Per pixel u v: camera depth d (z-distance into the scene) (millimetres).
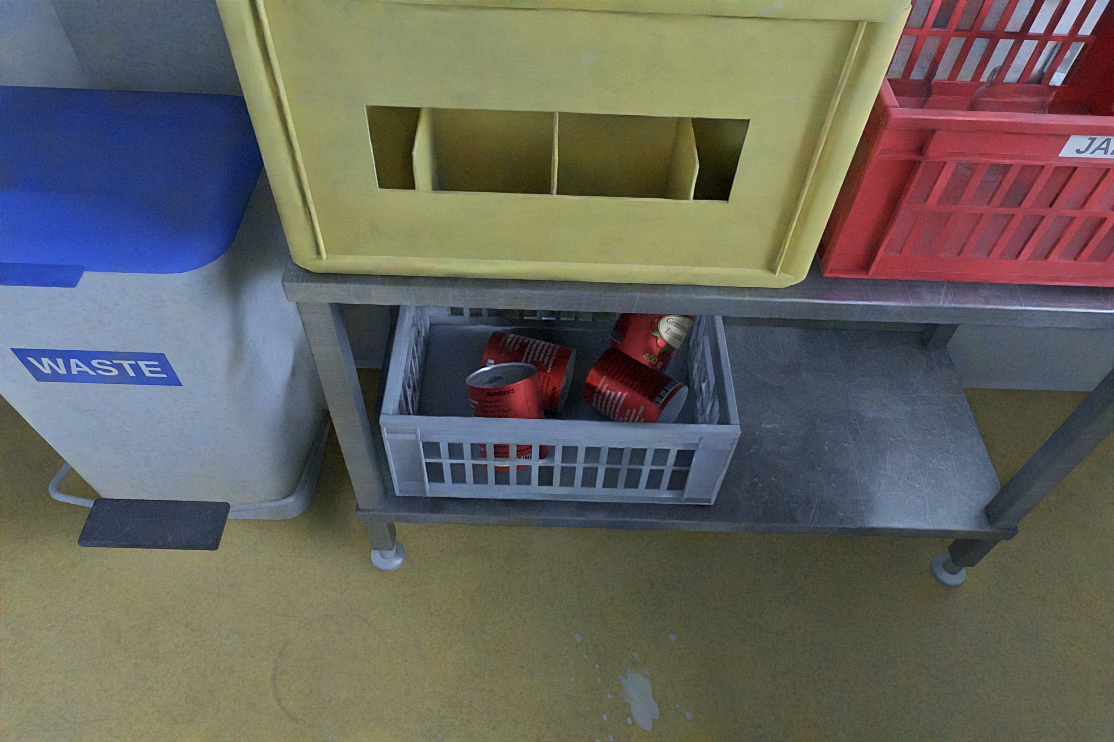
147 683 1007
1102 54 836
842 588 1122
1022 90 869
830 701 1024
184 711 988
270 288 909
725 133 693
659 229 643
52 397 906
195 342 821
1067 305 696
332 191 617
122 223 724
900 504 1026
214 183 766
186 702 995
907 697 1030
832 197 609
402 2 495
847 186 662
